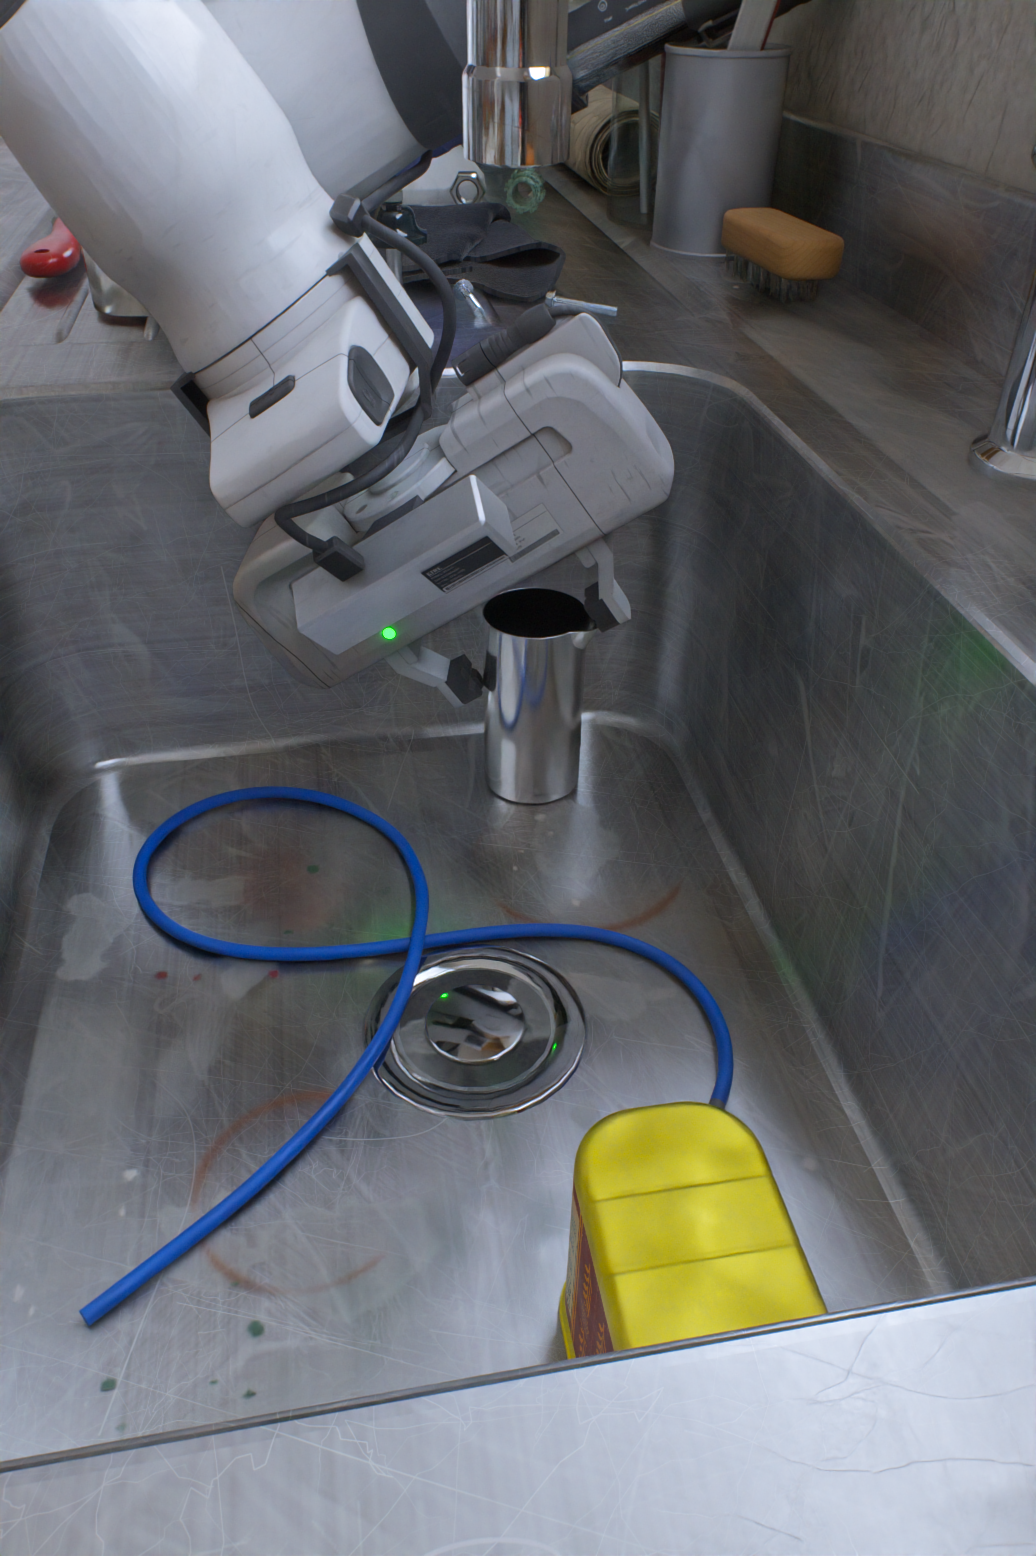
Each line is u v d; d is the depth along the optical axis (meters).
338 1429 0.153
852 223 0.642
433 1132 0.416
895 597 0.383
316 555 0.420
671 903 0.516
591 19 0.675
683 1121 0.321
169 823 0.547
